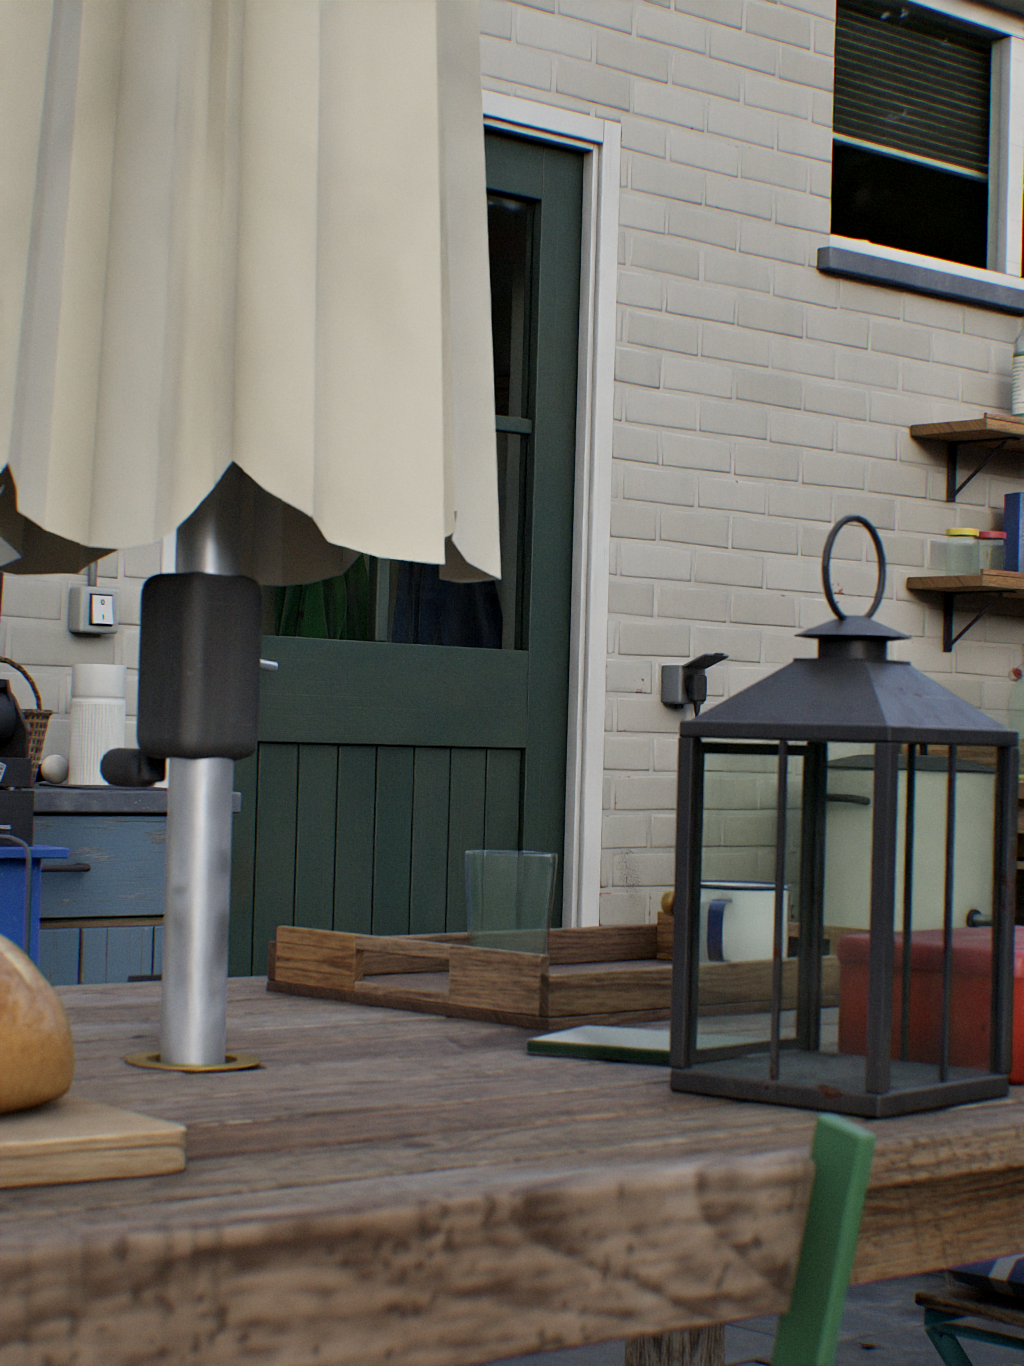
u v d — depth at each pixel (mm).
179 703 1501
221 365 1391
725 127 5050
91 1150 1113
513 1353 774
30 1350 667
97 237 1402
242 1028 1708
